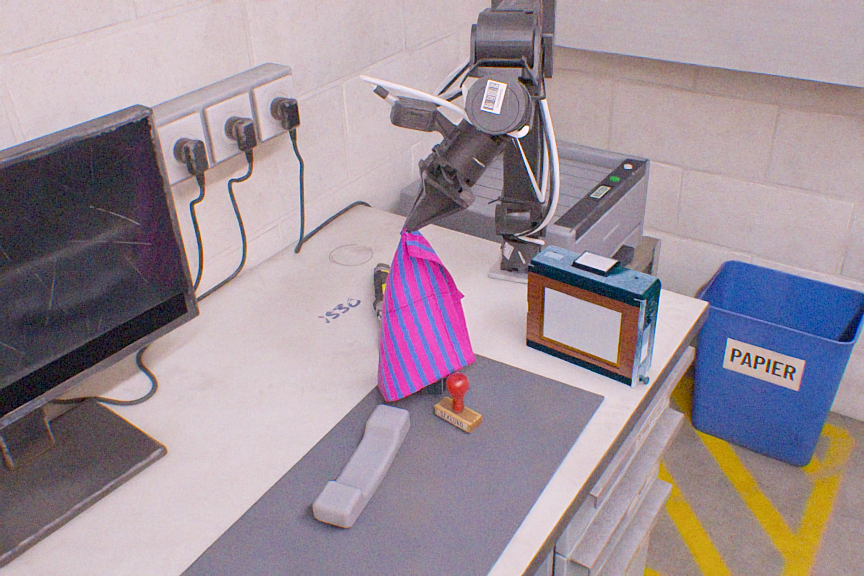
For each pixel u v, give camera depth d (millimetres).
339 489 898
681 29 1701
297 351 1194
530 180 1169
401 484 953
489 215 1571
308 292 1332
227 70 1253
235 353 1196
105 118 923
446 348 1023
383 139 1638
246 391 1120
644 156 2092
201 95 1183
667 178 2082
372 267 1393
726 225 2050
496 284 1330
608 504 1169
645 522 1342
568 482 952
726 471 1957
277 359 1179
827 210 1890
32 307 904
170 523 923
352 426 1043
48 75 1015
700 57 1705
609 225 1649
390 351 1018
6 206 847
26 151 849
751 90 1864
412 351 1012
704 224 2083
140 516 933
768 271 1991
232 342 1220
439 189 901
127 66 1105
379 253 1433
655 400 1154
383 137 1636
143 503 950
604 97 2080
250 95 1234
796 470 1951
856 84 1561
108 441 1024
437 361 1023
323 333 1231
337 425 1046
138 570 869
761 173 1938
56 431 1044
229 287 1356
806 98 1804
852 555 1735
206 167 1143
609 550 1271
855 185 1830
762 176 1940
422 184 944
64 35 1018
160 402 1107
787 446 1941
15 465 982
